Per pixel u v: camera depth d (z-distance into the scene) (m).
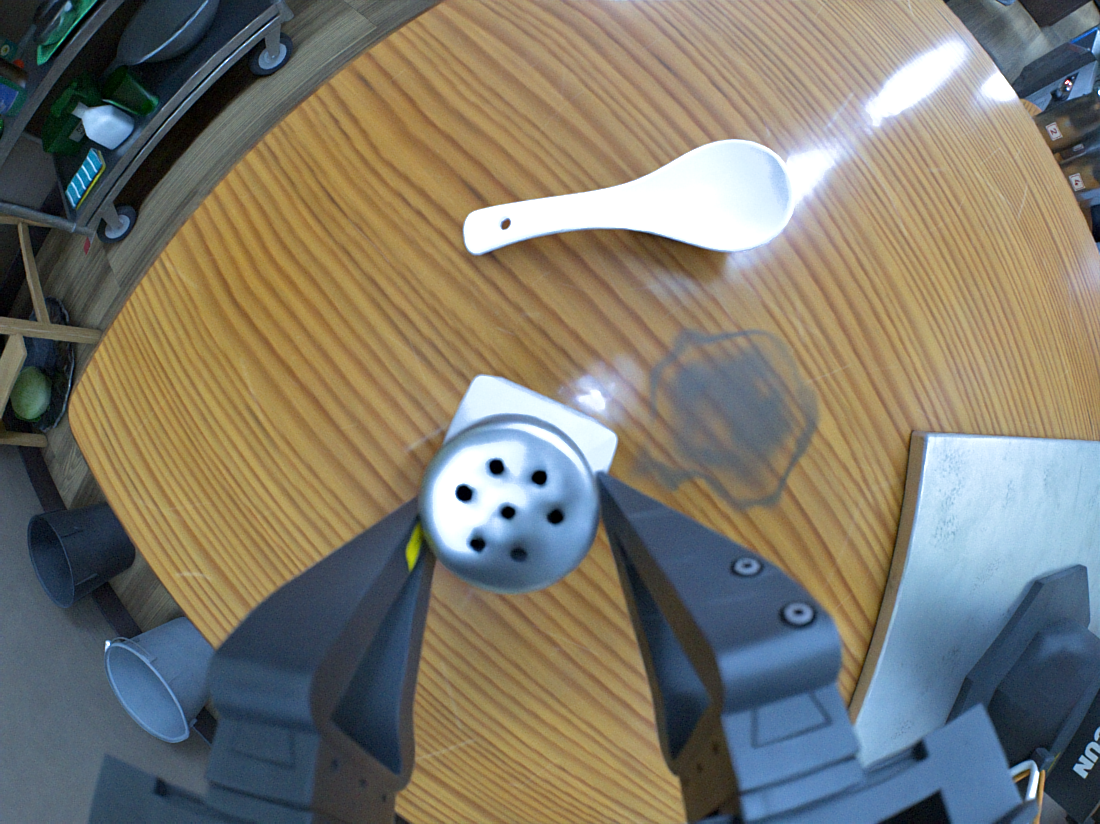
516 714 0.207
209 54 0.667
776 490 0.199
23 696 0.470
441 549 0.103
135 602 0.962
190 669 0.812
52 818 0.316
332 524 0.200
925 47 0.180
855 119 0.186
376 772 0.070
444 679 0.206
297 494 0.199
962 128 0.184
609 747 0.209
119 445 0.197
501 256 0.192
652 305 0.194
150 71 0.664
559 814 0.213
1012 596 0.192
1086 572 0.184
